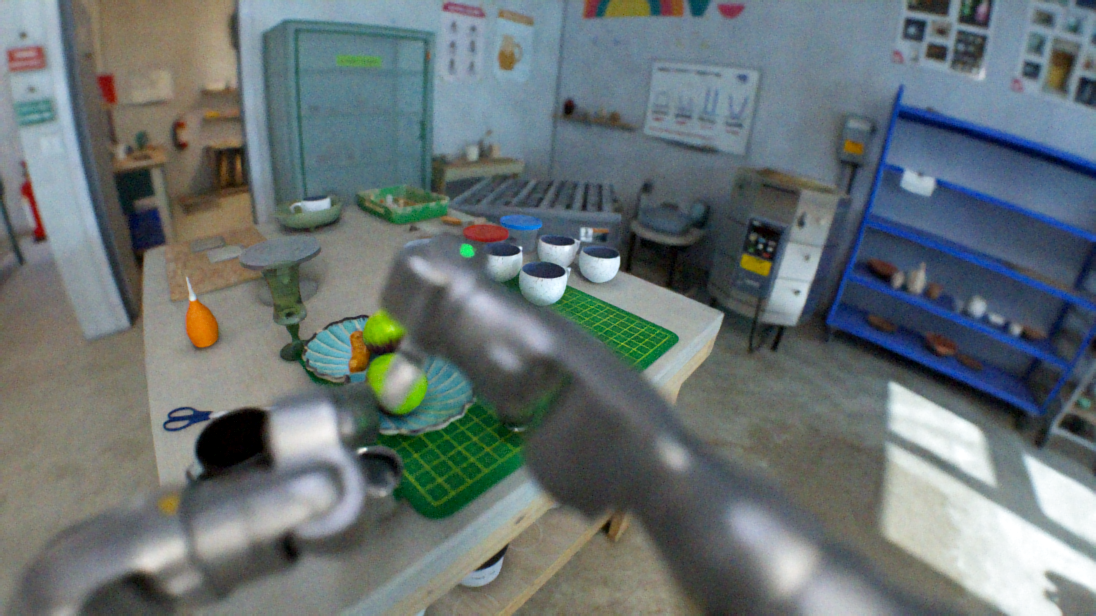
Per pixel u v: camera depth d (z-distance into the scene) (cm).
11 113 275.5
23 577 9.9
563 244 110.1
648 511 17.6
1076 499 120.0
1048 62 139.7
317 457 20.0
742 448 167.8
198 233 359.1
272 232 118.6
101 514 14.1
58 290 226.7
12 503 86.4
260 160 232.4
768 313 233.2
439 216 142.3
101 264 175.3
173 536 14.1
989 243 198.1
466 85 328.9
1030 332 164.5
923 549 114.0
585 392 18.2
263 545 16.2
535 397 21.8
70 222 155.7
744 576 12.5
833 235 212.3
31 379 141.9
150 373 53.7
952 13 170.4
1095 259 146.4
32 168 131.5
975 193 167.8
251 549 15.9
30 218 151.4
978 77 173.6
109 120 332.4
